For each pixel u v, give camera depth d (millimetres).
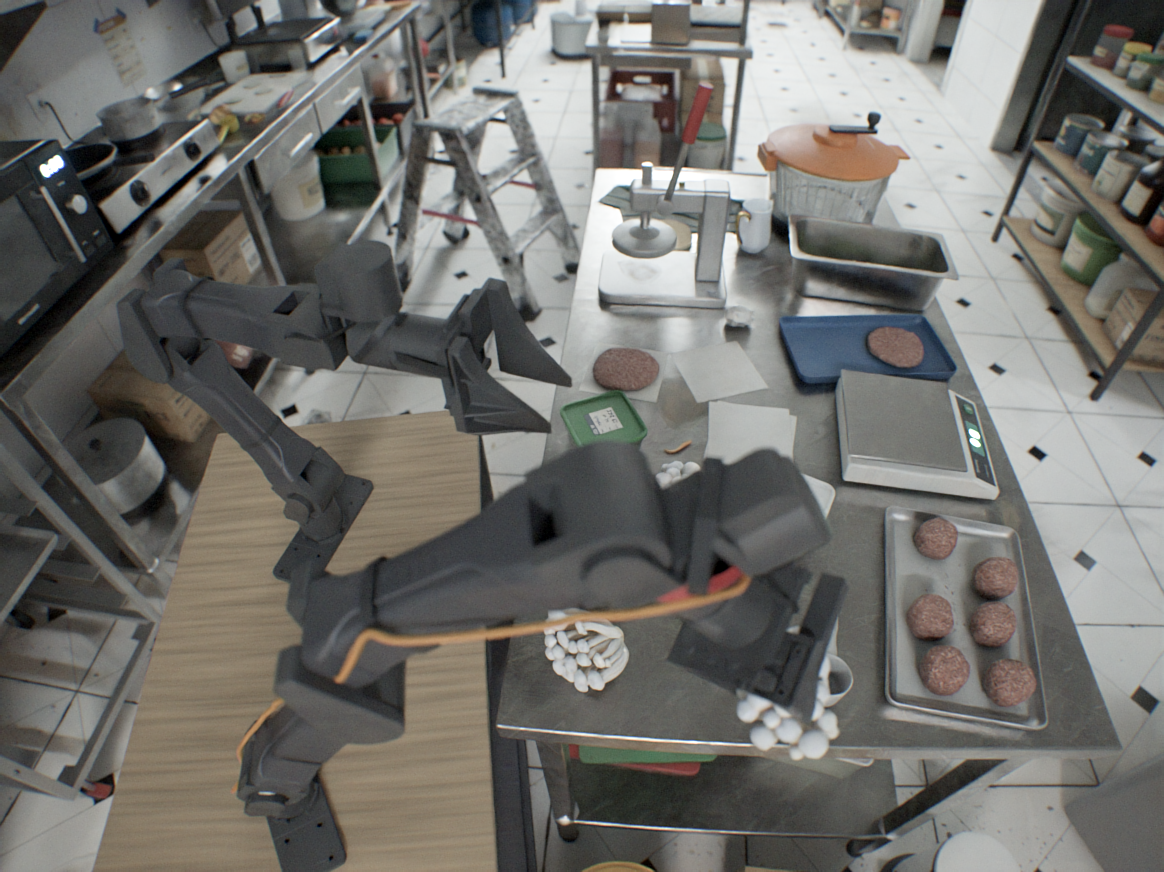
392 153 3220
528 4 5867
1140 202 2149
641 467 371
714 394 1102
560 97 4521
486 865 657
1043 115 2652
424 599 374
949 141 4039
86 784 1335
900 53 5455
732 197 1586
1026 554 866
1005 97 3749
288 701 404
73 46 1815
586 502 348
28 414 1209
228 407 773
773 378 1128
